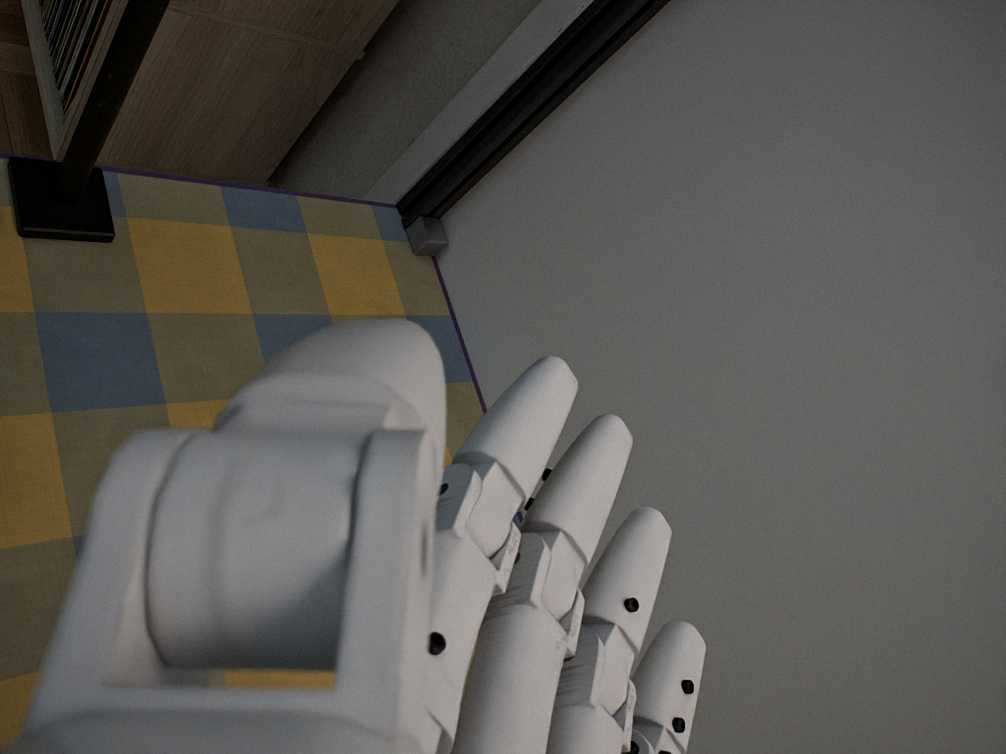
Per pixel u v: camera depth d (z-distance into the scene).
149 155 1.268
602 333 0.629
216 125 1.256
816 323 0.502
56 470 0.470
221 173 1.380
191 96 1.175
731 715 0.559
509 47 1.002
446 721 0.088
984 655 0.440
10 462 0.456
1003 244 0.425
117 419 0.507
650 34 0.584
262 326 0.611
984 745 0.441
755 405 0.536
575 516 0.133
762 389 0.531
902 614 0.471
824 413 0.501
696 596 0.576
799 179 0.506
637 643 0.137
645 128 0.591
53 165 0.540
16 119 1.337
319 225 0.695
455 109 1.083
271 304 0.625
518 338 0.699
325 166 1.357
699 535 0.572
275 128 1.315
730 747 0.560
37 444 0.469
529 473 0.124
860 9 0.474
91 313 0.526
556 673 0.114
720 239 0.549
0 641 0.416
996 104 0.424
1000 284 0.427
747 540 0.544
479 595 0.104
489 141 0.672
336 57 1.204
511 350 0.706
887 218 0.468
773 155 0.518
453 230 0.757
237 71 1.159
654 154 0.586
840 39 0.483
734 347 0.545
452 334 0.747
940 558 0.454
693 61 0.559
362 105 1.268
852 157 0.481
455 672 0.094
